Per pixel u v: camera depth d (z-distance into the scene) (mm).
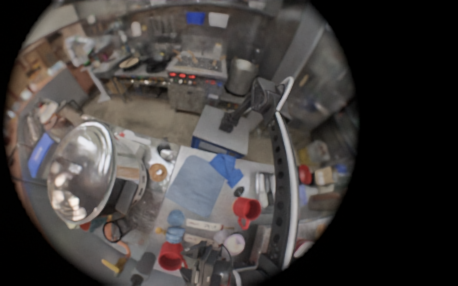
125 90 1660
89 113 1778
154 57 1283
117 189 191
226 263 96
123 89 1757
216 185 387
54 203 115
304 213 220
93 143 214
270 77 885
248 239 233
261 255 63
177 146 502
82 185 151
